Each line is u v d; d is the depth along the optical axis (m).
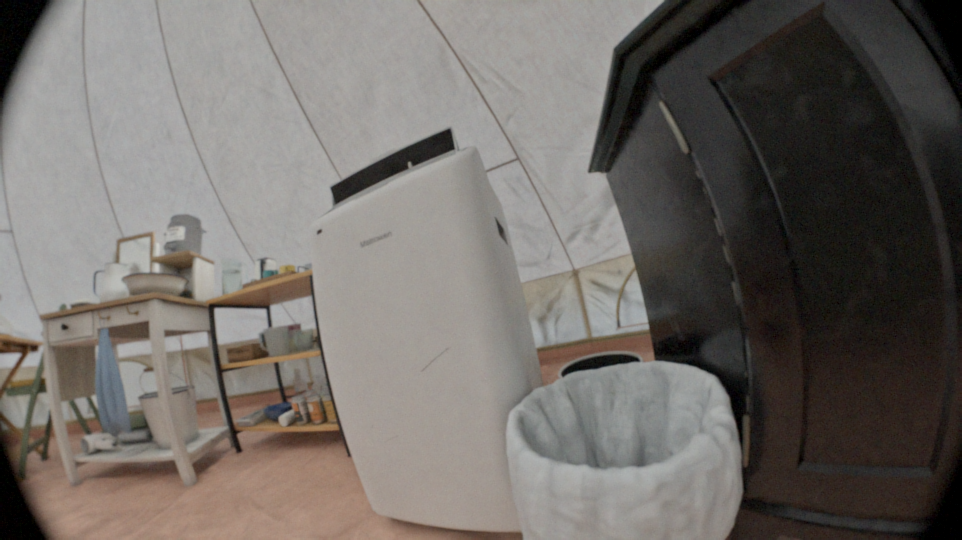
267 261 1.068
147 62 0.372
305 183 1.059
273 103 0.775
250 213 1.059
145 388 0.899
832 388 0.091
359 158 1.025
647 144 0.281
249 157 0.879
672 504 0.120
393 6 0.589
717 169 0.170
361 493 0.520
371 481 0.394
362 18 0.605
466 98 0.848
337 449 0.791
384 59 0.724
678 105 0.185
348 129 0.922
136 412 0.786
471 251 0.376
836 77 0.060
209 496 0.381
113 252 0.626
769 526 0.103
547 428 0.310
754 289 0.155
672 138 0.223
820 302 0.107
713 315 0.227
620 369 0.370
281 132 0.868
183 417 0.543
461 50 0.712
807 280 0.117
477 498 0.337
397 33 0.660
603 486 0.144
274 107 0.787
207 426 0.951
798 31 0.069
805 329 0.117
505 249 0.526
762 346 0.149
